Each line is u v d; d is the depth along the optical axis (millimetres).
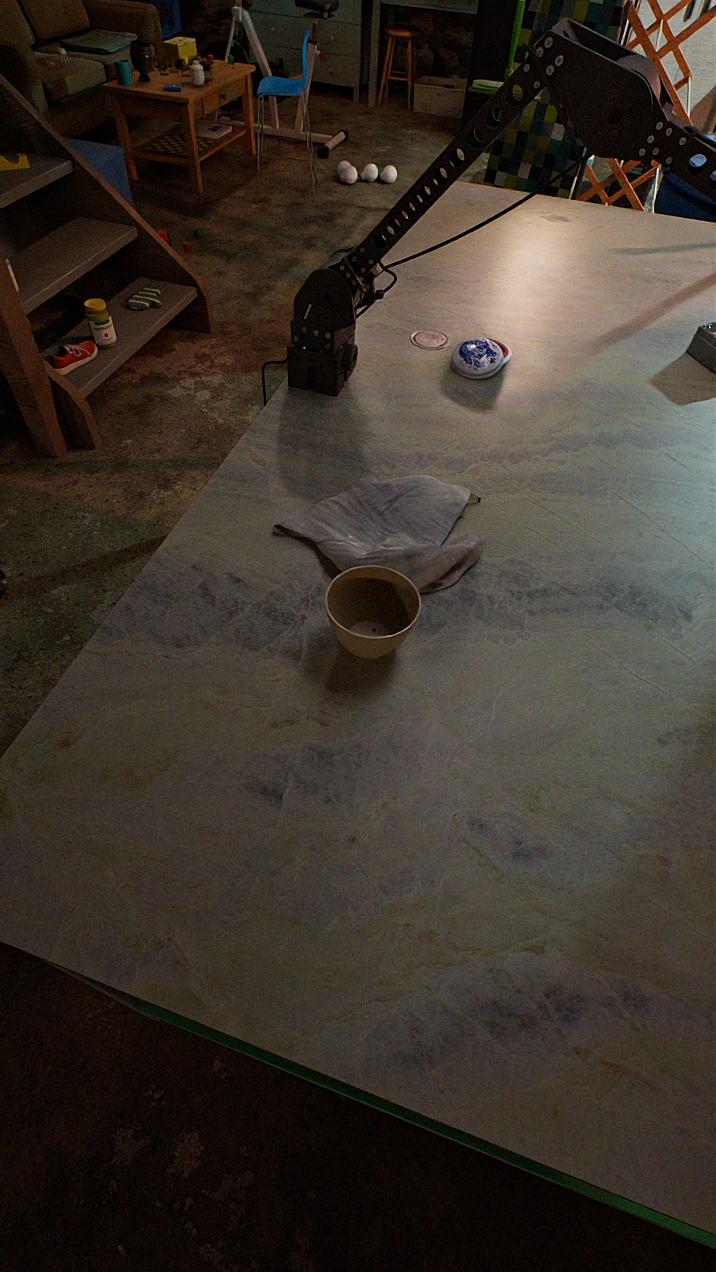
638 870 557
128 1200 1046
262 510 825
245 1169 1076
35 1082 1137
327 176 4087
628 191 2676
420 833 569
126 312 2487
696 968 511
